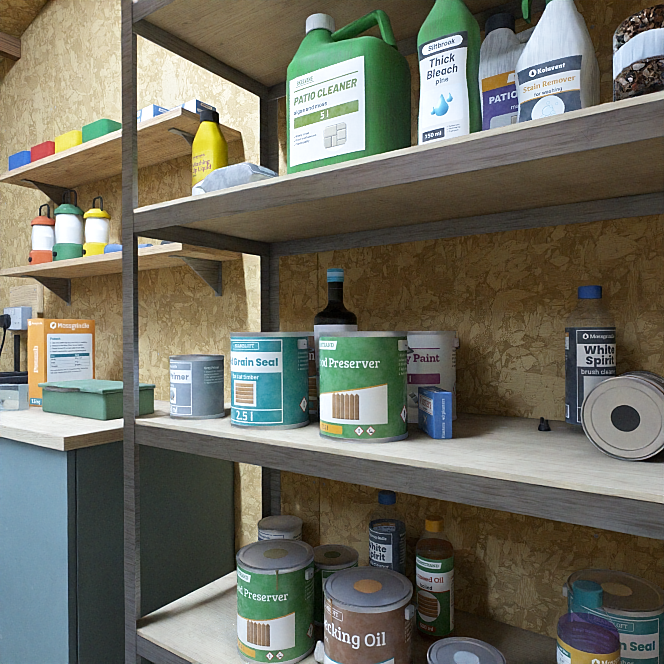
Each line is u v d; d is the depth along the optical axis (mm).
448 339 979
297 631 922
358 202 948
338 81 811
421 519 1144
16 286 2159
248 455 854
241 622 934
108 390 1255
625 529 551
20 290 2089
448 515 1109
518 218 1019
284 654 910
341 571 898
